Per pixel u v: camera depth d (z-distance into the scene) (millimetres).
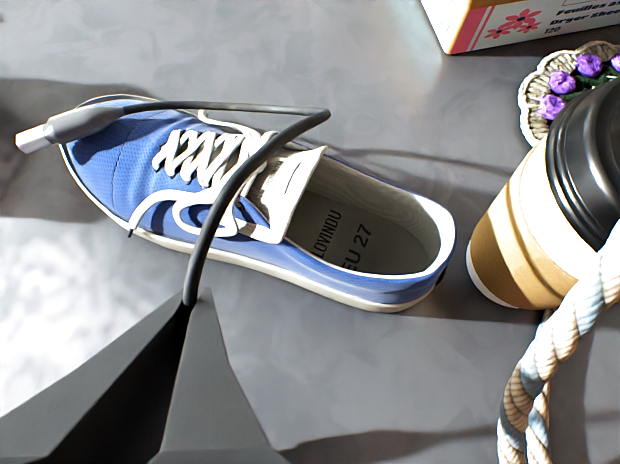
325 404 180
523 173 139
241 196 151
